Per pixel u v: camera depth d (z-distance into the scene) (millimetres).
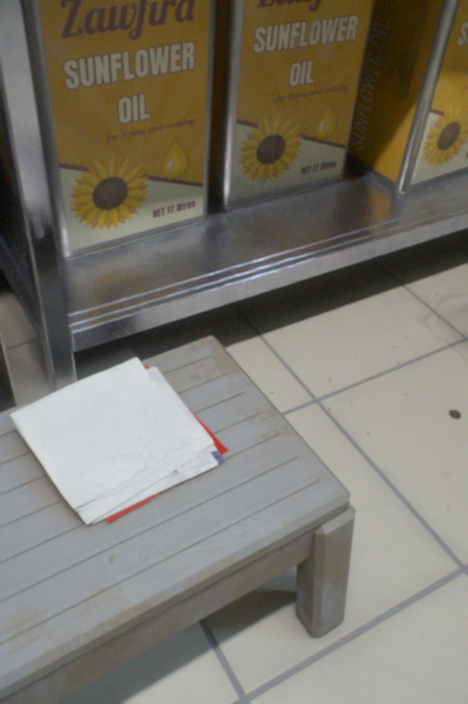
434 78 965
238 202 1027
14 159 634
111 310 835
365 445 910
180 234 968
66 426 585
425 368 1028
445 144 1073
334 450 900
